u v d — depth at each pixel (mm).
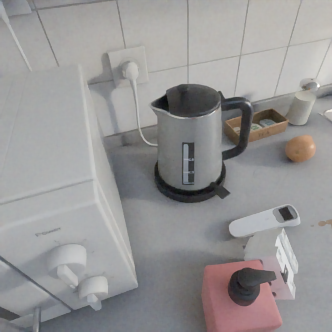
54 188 237
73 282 250
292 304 389
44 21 447
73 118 321
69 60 506
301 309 383
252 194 549
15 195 231
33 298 313
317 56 709
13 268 258
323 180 568
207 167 492
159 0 483
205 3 514
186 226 500
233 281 270
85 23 470
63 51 491
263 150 652
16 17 431
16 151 278
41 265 267
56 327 384
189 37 552
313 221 493
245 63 647
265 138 688
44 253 253
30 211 218
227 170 607
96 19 471
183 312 389
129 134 677
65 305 367
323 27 647
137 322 383
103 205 248
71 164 257
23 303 314
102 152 404
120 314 392
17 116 332
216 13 535
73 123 312
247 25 577
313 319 373
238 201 538
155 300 404
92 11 460
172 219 514
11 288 279
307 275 419
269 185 565
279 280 340
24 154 273
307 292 400
